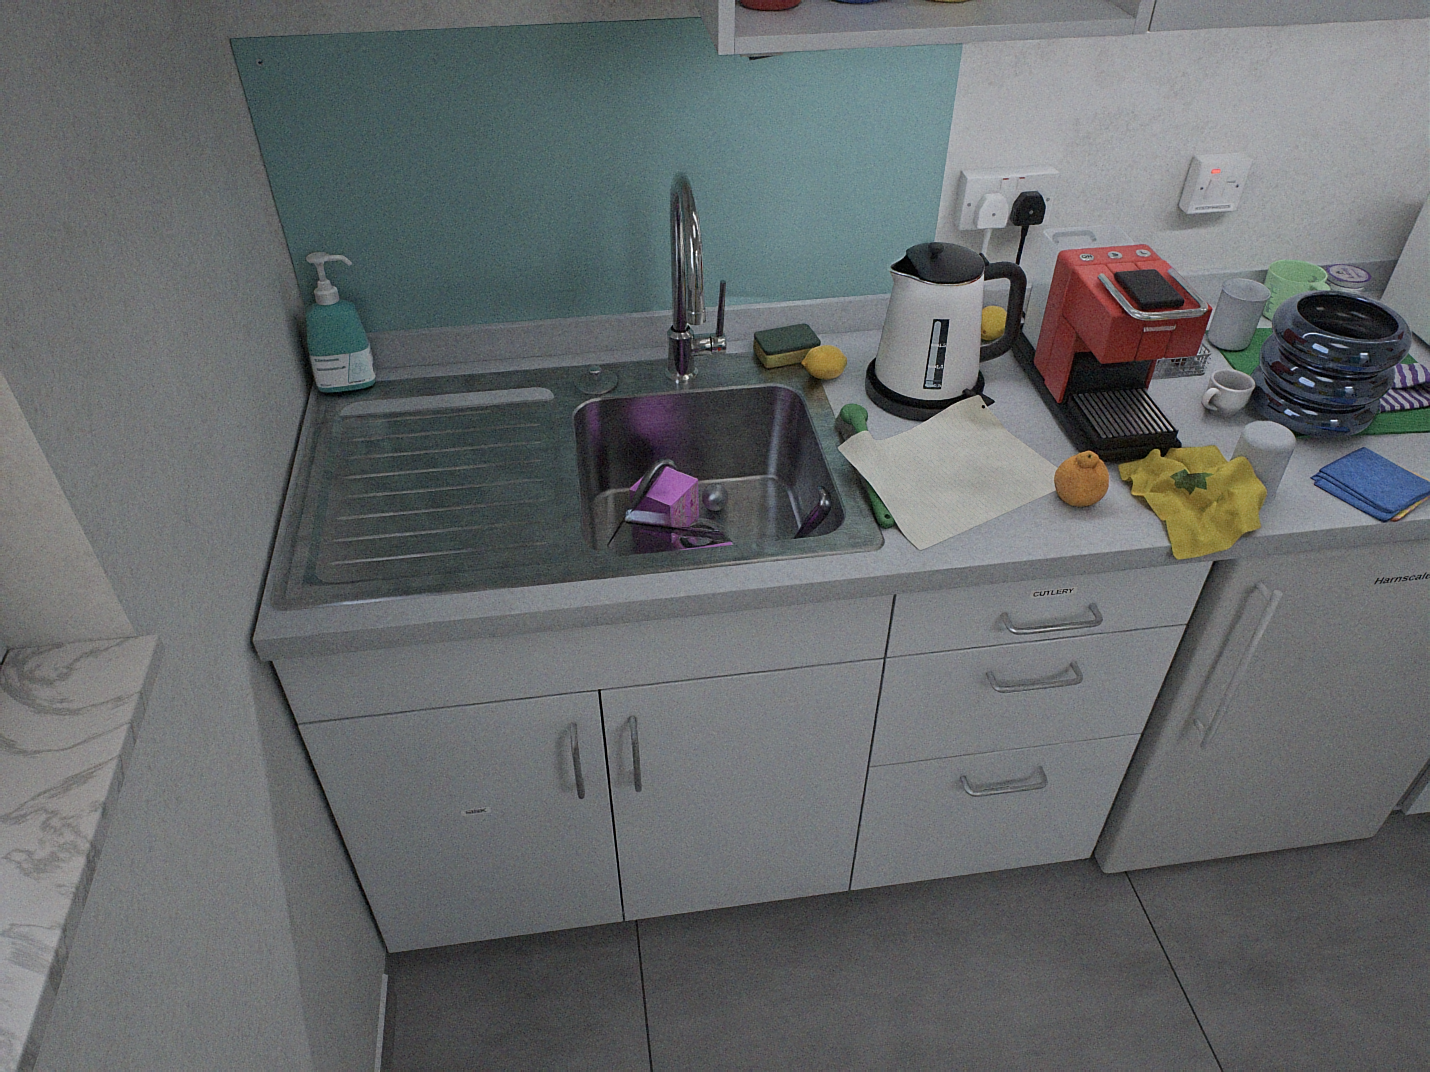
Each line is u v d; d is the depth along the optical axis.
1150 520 1.448
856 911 2.000
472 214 1.596
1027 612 1.495
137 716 0.929
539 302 1.706
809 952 1.940
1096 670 1.604
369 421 1.625
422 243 1.614
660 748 1.574
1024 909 2.003
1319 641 1.629
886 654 1.514
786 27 1.211
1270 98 1.666
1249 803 1.912
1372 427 1.600
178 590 1.099
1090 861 2.078
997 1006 1.866
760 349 1.725
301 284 1.629
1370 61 1.650
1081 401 1.594
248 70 1.424
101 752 0.891
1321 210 1.811
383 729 1.459
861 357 1.753
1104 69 1.597
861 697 1.564
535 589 1.350
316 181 1.532
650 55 1.486
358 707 1.424
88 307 0.958
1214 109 1.664
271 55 1.416
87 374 0.943
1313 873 2.058
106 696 0.936
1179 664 1.665
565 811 1.641
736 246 1.692
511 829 1.651
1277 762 1.837
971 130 1.629
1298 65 1.637
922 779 1.724
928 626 1.484
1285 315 1.537
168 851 1.014
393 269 1.635
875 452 1.514
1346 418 1.541
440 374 1.716
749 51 1.196
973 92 1.591
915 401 1.610
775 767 1.645
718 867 1.806
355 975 1.644
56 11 0.952
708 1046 1.816
